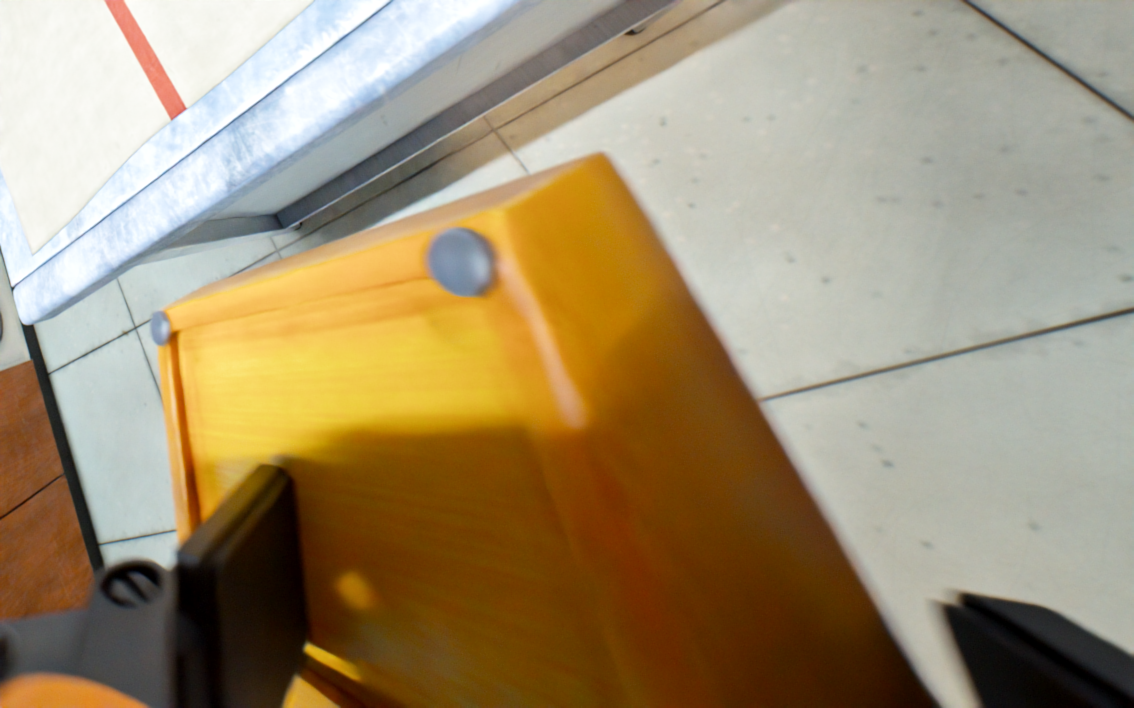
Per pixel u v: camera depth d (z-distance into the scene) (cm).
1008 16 57.4
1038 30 56.0
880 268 62.2
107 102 35.7
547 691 5.2
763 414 5.4
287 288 9.1
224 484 10.7
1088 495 51.4
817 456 64.1
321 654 7.9
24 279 40.5
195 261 134.3
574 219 6.2
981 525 55.5
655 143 77.7
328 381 8.5
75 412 159.1
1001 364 55.7
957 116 59.3
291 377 9.3
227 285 12.2
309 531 8.4
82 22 38.4
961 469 56.8
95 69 36.9
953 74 59.8
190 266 135.2
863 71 64.5
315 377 8.8
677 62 76.8
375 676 7.0
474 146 94.4
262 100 27.9
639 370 5.3
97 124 36.2
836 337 64.1
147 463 138.6
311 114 25.4
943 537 57.1
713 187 73.0
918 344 59.7
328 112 24.9
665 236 76.0
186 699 5.3
